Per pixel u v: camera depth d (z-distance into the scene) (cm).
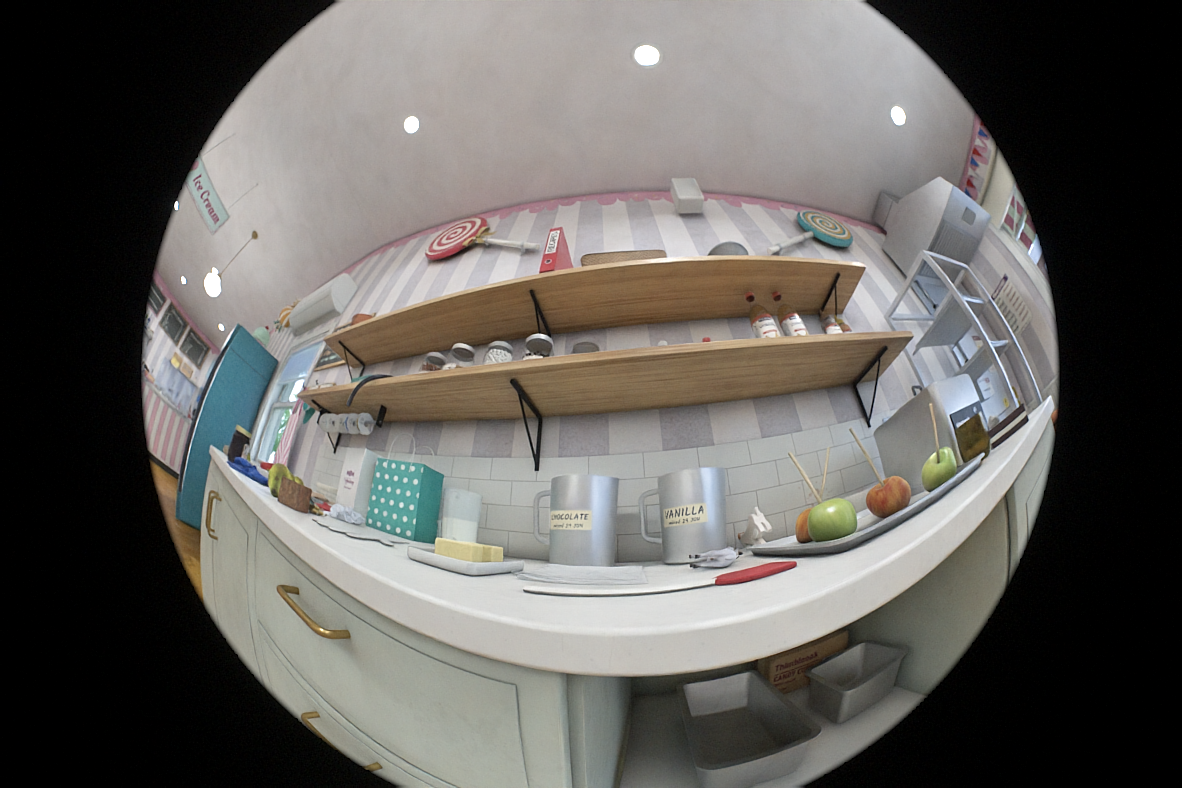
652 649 10.3
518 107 124.3
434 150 147.3
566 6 59.9
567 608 15.9
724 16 52.5
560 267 95.2
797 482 64.7
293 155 97.6
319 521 23.8
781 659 30.0
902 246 94.4
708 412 82.4
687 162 148.3
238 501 19.4
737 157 135.7
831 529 23.2
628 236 139.8
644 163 155.0
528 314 99.1
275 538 16.2
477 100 116.7
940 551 7.0
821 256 115.4
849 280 77.8
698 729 21.0
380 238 220.3
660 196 165.6
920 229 74.1
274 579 12.4
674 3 52.2
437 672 10.4
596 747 9.3
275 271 181.3
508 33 74.6
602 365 66.6
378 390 76.5
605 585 26.9
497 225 177.5
